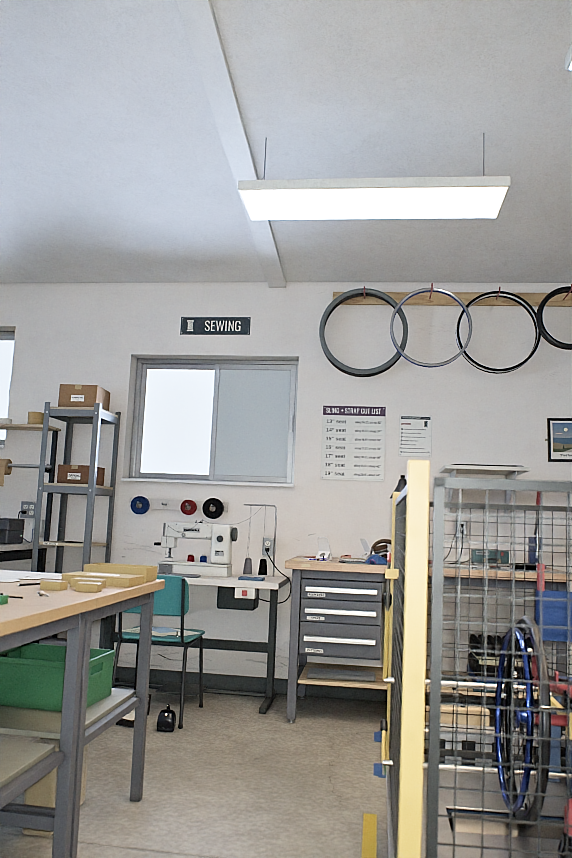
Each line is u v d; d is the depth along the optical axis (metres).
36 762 2.060
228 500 4.957
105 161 3.822
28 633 1.906
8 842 2.421
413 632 1.349
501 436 4.781
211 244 4.643
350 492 4.859
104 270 5.095
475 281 4.925
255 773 3.224
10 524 4.573
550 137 3.415
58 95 3.330
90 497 4.660
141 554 4.984
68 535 5.069
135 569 2.848
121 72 3.162
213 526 4.600
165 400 5.297
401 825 1.305
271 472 5.093
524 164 3.632
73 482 4.824
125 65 3.119
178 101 3.330
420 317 4.958
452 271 4.805
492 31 2.815
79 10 2.831
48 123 3.534
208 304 5.167
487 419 4.808
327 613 4.099
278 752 3.535
